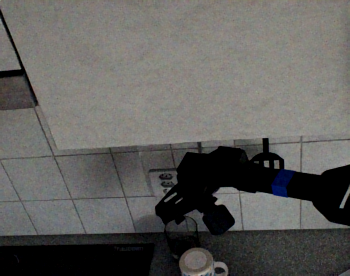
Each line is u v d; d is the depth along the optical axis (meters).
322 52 0.492
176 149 1.038
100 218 1.215
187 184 0.798
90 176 1.122
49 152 1.087
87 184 1.140
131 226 1.221
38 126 1.041
